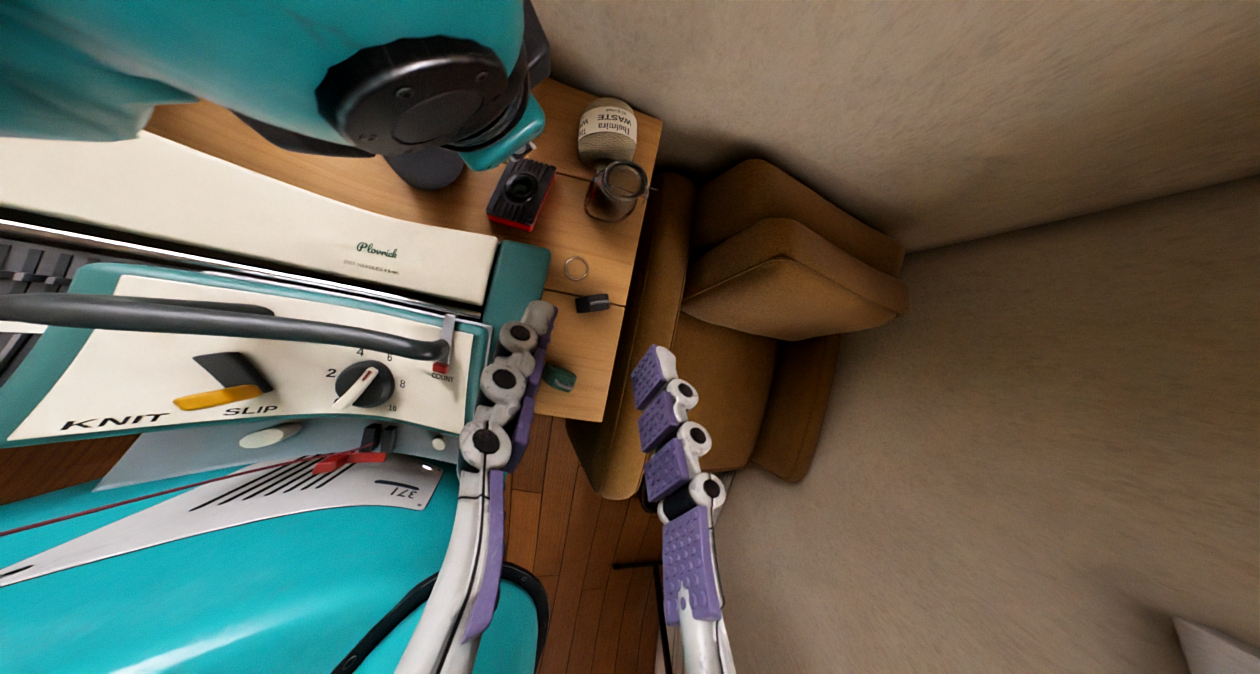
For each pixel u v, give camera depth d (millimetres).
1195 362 514
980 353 598
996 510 574
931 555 622
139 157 238
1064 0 324
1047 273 581
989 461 577
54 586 236
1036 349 566
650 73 370
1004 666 589
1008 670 588
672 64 352
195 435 252
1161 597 517
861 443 728
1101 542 531
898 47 326
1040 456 552
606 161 390
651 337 588
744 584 976
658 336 592
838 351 789
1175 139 466
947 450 607
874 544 681
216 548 243
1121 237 561
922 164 452
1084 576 539
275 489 281
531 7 121
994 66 354
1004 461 569
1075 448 539
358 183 320
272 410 228
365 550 242
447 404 272
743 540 1031
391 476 317
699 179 669
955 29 323
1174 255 538
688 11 304
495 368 94
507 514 1094
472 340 278
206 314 176
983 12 318
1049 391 554
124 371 215
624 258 438
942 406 617
